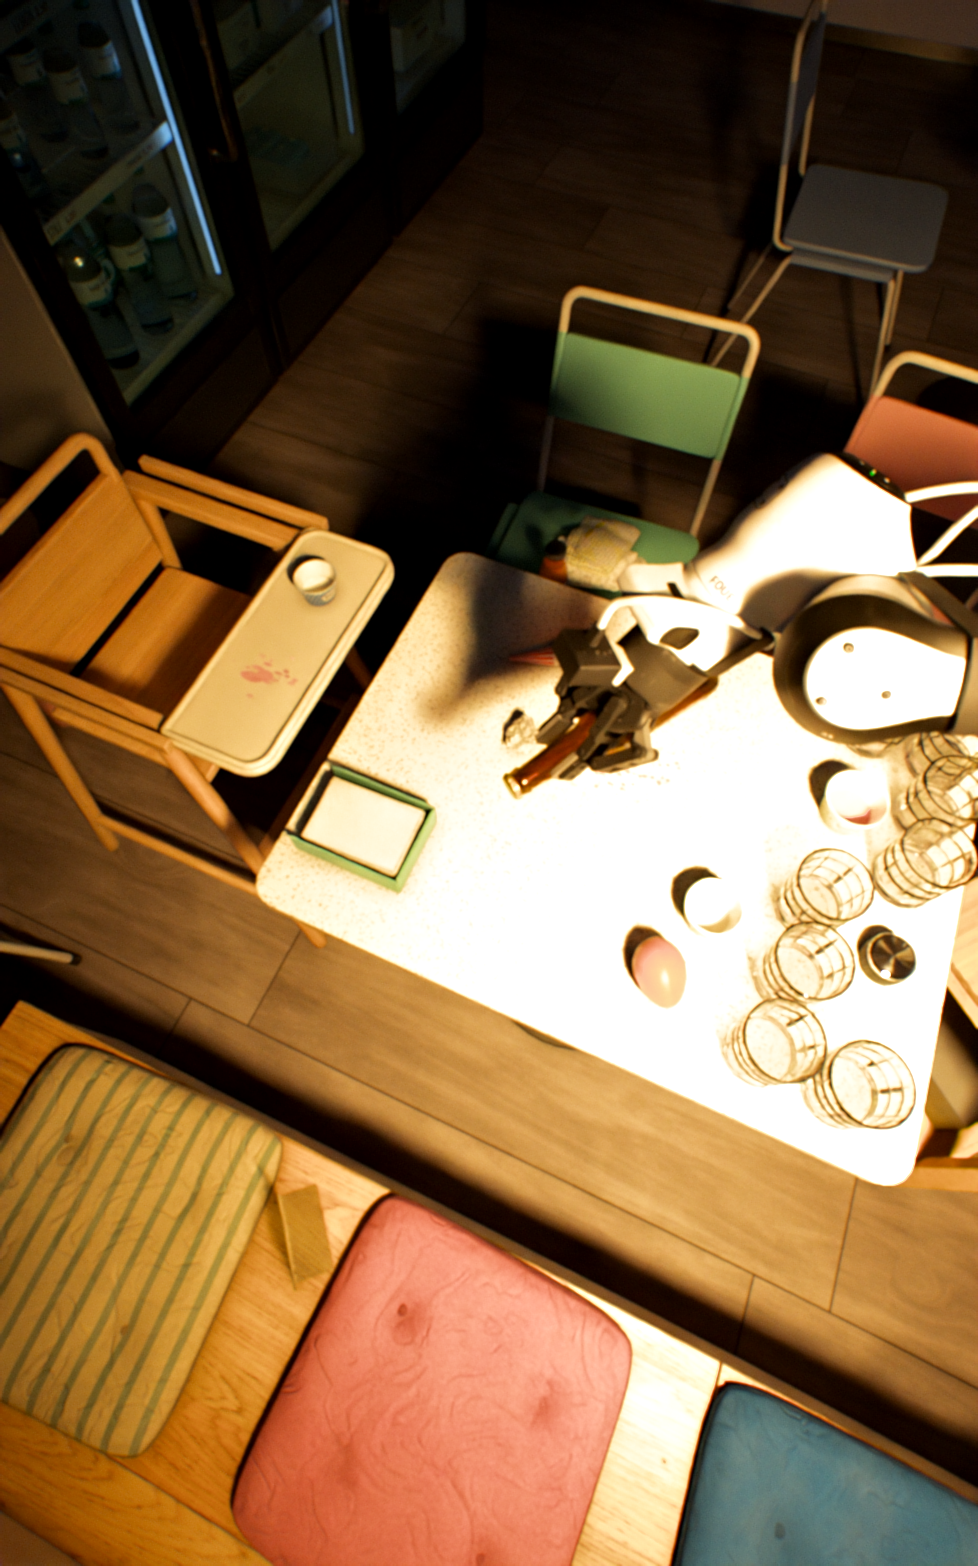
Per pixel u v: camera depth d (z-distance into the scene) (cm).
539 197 290.3
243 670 106.5
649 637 58.1
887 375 129.2
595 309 262.0
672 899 95.5
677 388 139.3
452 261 273.4
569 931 93.8
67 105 162.7
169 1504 93.7
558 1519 90.0
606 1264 142.5
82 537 118.5
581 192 291.7
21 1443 96.2
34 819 180.7
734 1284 141.2
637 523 158.8
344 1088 155.5
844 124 311.2
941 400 239.6
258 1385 98.4
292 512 117.7
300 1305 102.0
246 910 171.4
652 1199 147.1
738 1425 93.9
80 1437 94.3
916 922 94.3
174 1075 133.4
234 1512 91.7
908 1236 144.6
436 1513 89.9
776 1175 148.8
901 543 55.0
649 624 57.8
